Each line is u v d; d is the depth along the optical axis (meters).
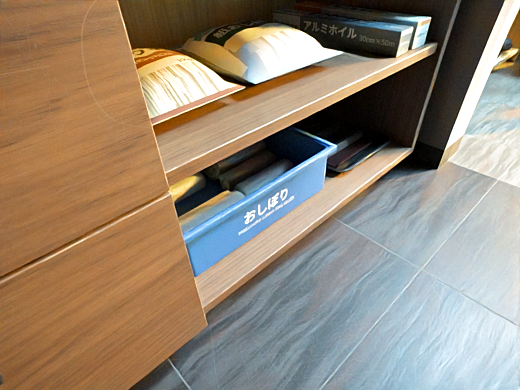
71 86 0.226
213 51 0.543
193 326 0.475
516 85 1.301
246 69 0.492
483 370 0.499
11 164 0.223
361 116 0.898
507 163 0.904
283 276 0.642
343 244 0.700
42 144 0.230
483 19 0.674
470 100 0.804
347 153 0.810
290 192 0.629
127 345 0.393
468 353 0.518
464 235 0.707
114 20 0.226
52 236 0.266
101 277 0.320
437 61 0.696
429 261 0.657
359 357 0.518
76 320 0.323
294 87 0.520
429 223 0.738
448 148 0.872
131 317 0.375
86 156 0.255
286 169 0.719
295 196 0.649
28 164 0.230
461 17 0.698
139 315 0.383
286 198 0.629
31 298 0.279
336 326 0.559
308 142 0.688
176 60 0.461
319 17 0.694
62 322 0.312
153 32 0.662
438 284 0.616
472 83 0.749
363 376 0.497
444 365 0.505
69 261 0.287
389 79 0.790
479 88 0.808
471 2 0.675
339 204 0.683
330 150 0.641
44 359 0.318
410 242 0.697
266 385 0.492
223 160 0.708
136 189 0.301
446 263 0.652
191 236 0.477
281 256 0.681
